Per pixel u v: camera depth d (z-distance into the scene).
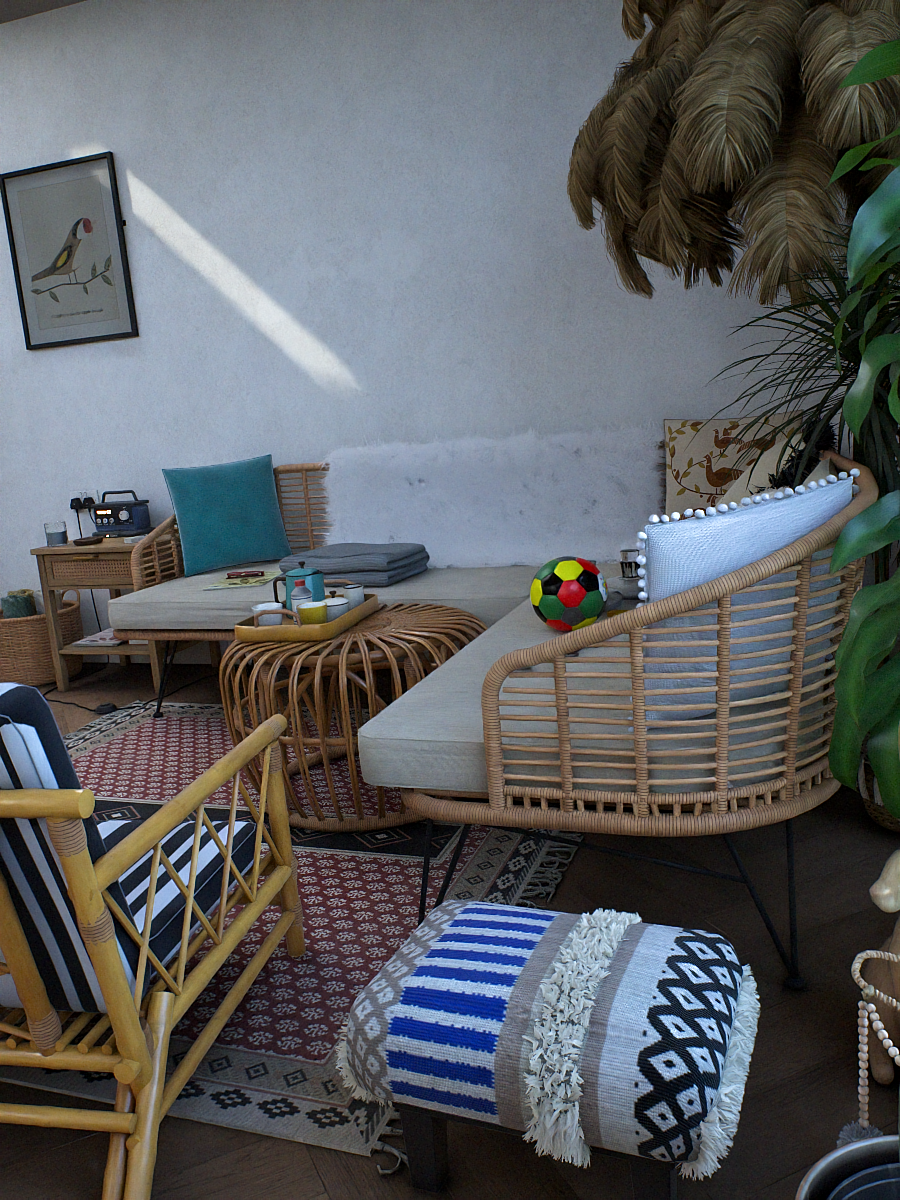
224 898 1.592
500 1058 1.149
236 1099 1.492
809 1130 1.345
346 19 3.487
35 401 4.275
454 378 3.623
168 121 3.796
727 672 1.496
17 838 1.234
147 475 4.159
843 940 1.785
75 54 3.871
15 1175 1.386
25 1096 1.551
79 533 4.340
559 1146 1.124
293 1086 1.510
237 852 1.732
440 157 3.476
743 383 3.292
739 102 1.940
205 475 3.722
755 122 1.931
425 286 3.589
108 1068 1.317
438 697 1.898
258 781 2.451
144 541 3.568
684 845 2.204
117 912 1.301
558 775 1.622
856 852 2.106
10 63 3.976
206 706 3.580
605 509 3.388
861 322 1.943
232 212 3.784
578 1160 1.145
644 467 3.344
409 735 1.718
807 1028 1.554
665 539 1.471
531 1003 1.183
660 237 2.215
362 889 2.112
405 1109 1.267
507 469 3.507
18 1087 1.574
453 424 3.660
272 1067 1.558
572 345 3.455
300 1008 1.707
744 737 1.573
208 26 3.664
